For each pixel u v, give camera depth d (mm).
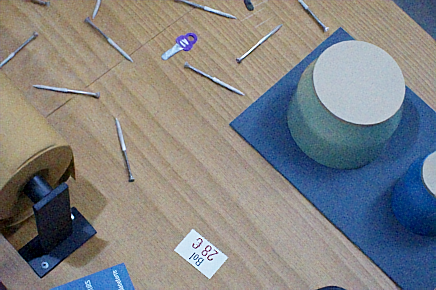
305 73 1034
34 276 979
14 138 858
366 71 1012
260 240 1024
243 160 1061
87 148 1047
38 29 1103
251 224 1030
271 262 1015
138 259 1000
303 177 1056
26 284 975
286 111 1089
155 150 1055
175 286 992
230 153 1063
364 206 1049
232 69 1108
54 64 1086
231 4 1146
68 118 1059
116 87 1082
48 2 1111
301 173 1058
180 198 1034
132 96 1079
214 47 1118
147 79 1091
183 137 1065
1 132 859
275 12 1148
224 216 1031
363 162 1059
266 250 1020
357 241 1031
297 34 1139
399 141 1089
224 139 1069
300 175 1057
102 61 1094
